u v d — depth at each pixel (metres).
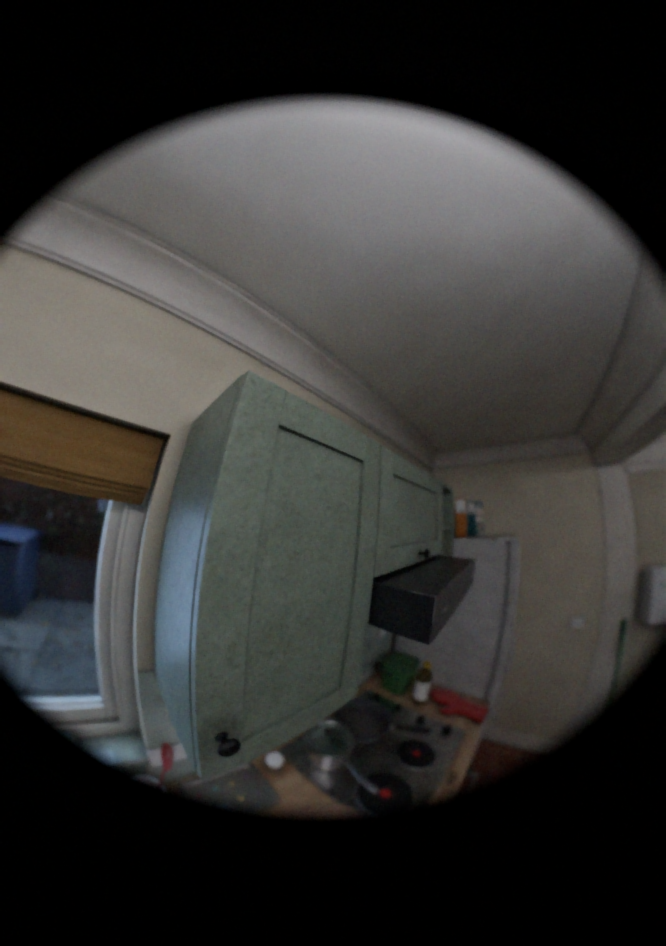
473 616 0.839
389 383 0.927
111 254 0.324
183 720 0.166
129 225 0.286
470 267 0.380
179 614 0.235
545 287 0.354
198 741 0.132
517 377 0.725
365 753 0.388
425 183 0.221
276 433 0.312
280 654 0.259
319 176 0.236
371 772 0.301
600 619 0.654
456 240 0.325
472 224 0.278
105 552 0.414
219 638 0.202
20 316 0.222
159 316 0.464
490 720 0.754
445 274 0.417
